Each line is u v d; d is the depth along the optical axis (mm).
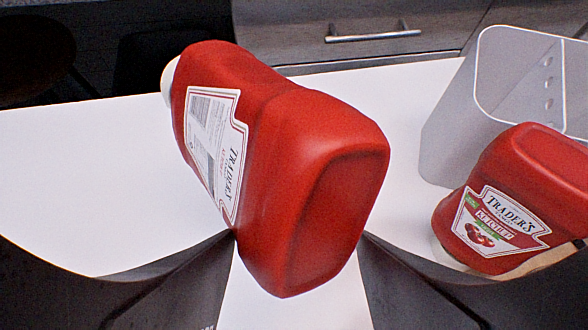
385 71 467
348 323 295
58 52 705
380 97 440
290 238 103
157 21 1112
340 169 100
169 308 77
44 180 356
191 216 341
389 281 99
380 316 110
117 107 412
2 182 352
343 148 93
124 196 350
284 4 482
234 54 158
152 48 1016
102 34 1119
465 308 59
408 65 475
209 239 118
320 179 97
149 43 999
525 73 326
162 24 1125
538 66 308
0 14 934
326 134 93
